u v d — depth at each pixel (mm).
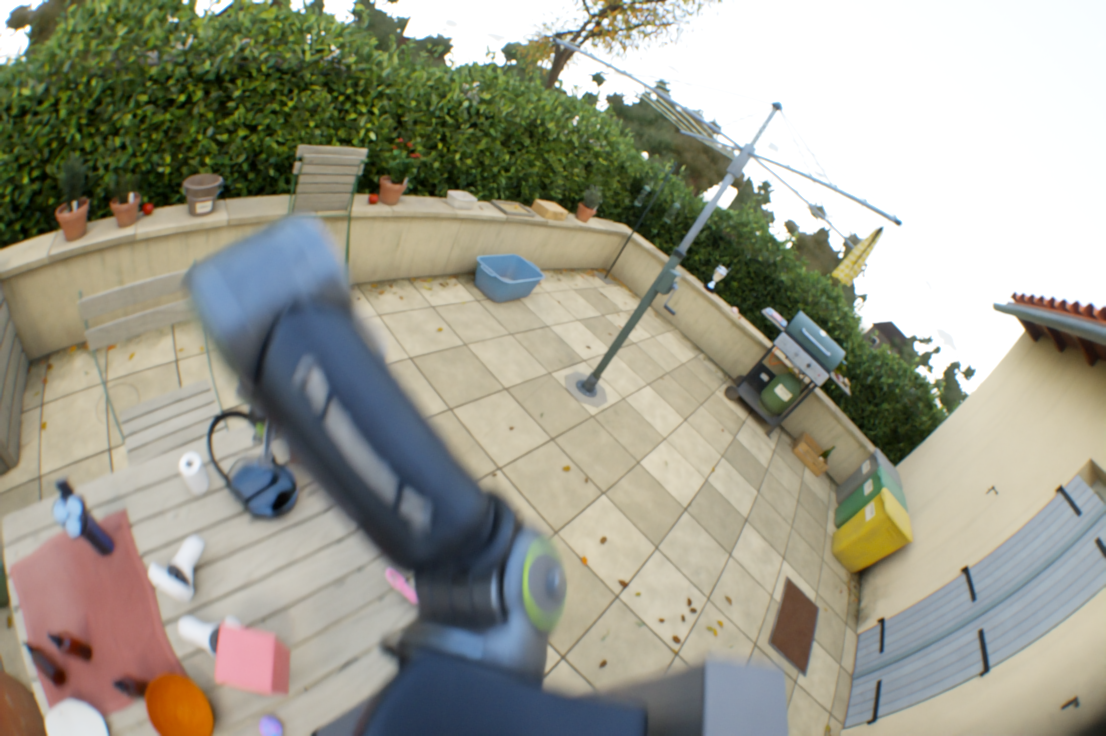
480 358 2359
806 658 1694
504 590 221
